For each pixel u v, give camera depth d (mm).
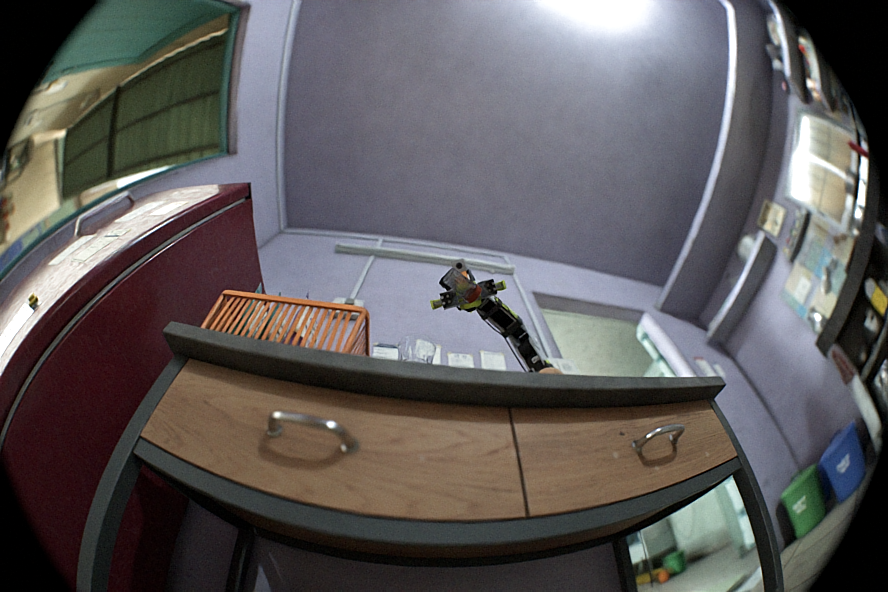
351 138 1699
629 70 1260
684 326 1774
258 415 288
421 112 1607
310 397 328
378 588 446
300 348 341
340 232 2107
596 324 2680
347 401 335
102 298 243
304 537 430
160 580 195
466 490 263
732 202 1280
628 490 262
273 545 470
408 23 1199
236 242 674
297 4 969
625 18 970
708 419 361
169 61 857
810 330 707
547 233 2127
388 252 1841
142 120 1053
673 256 2176
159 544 259
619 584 435
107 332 257
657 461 296
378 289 1505
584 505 250
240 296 437
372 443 294
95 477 161
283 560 446
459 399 361
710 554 1154
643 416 368
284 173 1812
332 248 1850
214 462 221
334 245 1894
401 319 1321
